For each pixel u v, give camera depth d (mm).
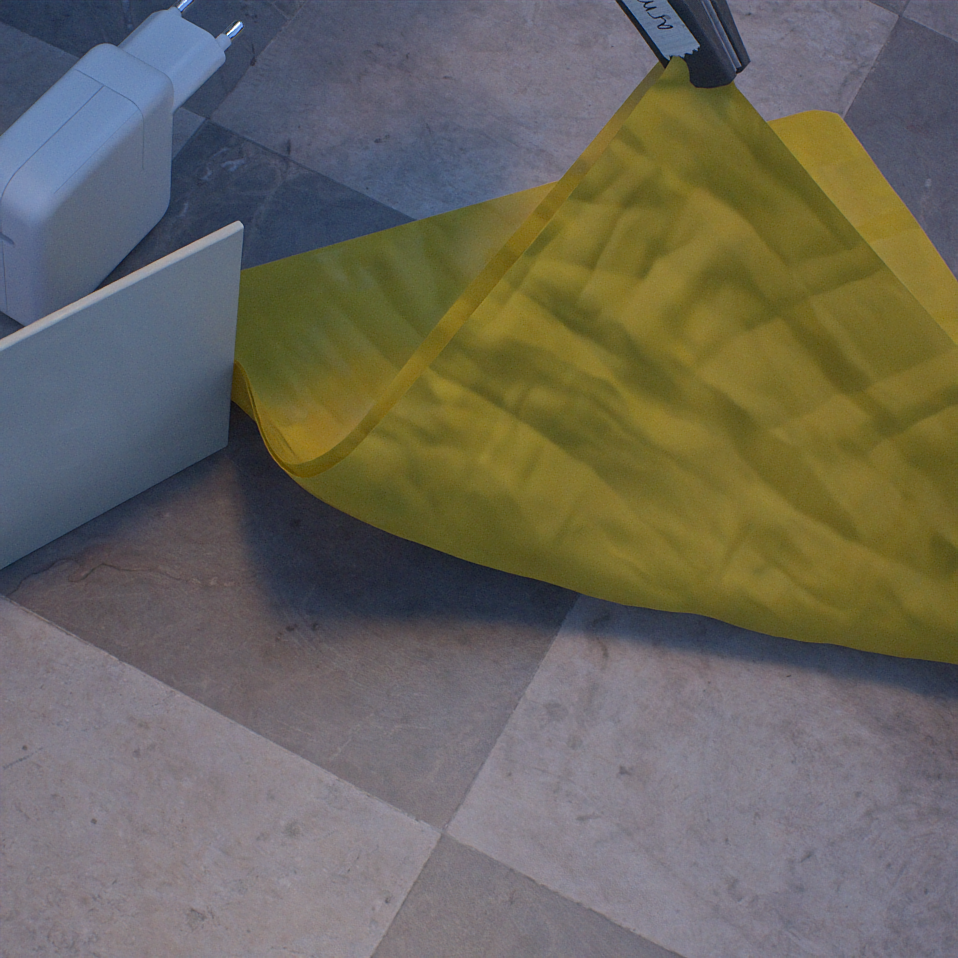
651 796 612
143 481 636
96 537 632
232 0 748
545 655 631
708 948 590
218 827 590
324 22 748
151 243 689
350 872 588
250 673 616
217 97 724
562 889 594
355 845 593
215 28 740
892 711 636
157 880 580
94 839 583
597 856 600
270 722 609
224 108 722
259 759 602
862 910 602
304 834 592
